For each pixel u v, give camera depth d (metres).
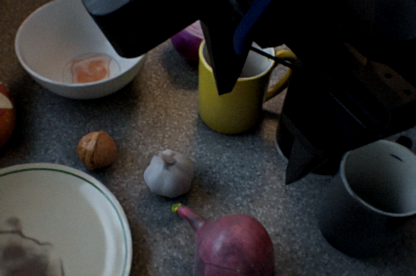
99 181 0.483
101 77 0.559
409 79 0.532
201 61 0.465
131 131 0.524
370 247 0.420
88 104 0.544
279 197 0.483
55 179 0.465
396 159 0.424
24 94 0.548
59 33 0.566
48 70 0.544
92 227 0.442
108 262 0.420
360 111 0.197
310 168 0.263
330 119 0.204
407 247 0.457
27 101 0.541
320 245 0.453
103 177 0.486
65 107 0.539
